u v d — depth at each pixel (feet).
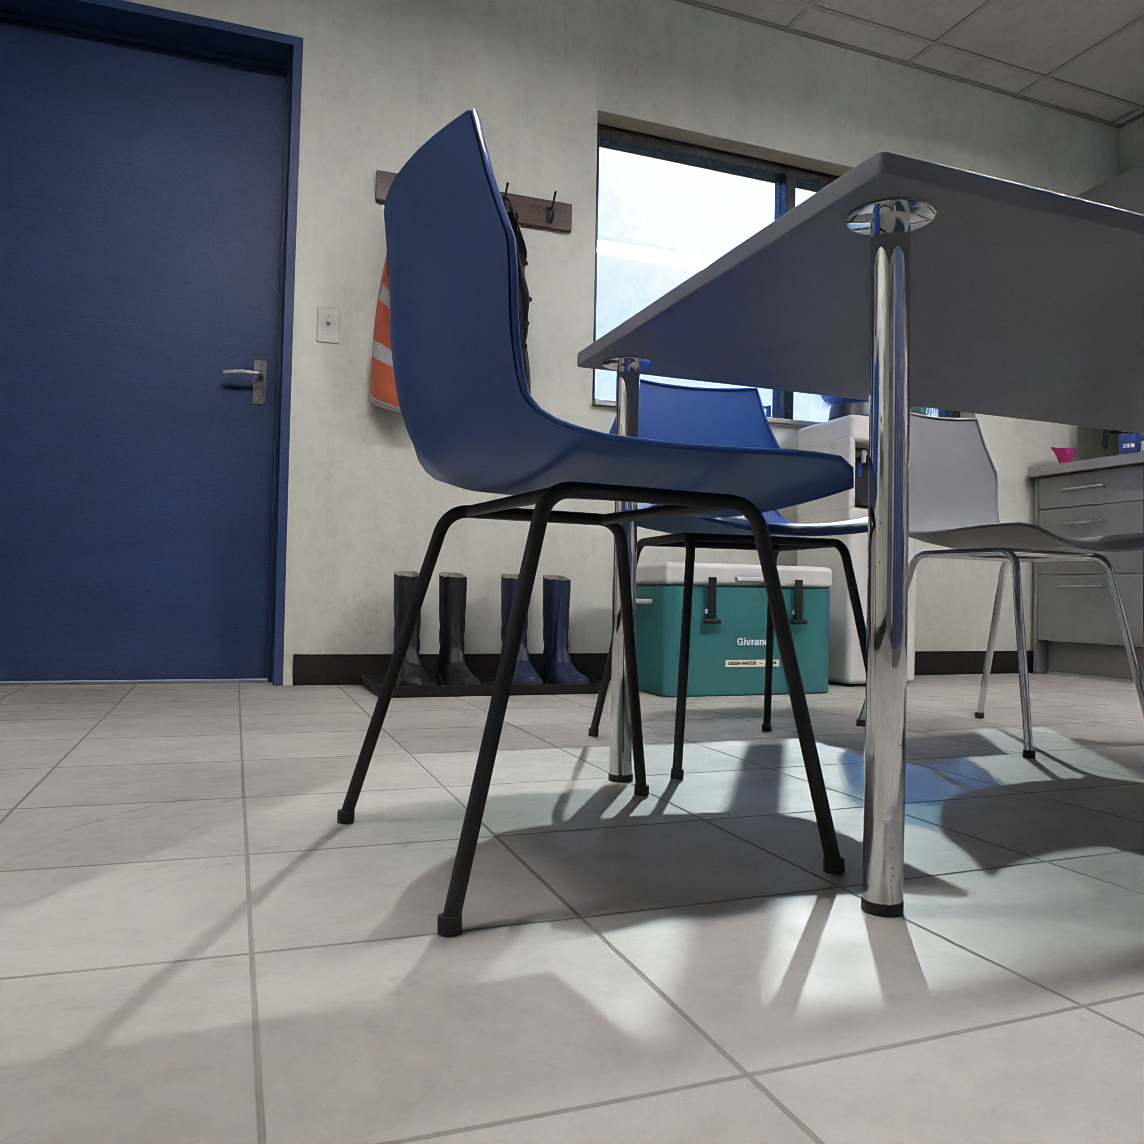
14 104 9.104
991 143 12.983
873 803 2.949
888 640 2.940
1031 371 5.050
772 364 5.042
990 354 4.724
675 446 3.030
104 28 9.312
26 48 9.146
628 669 4.517
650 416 6.637
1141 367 4.897
